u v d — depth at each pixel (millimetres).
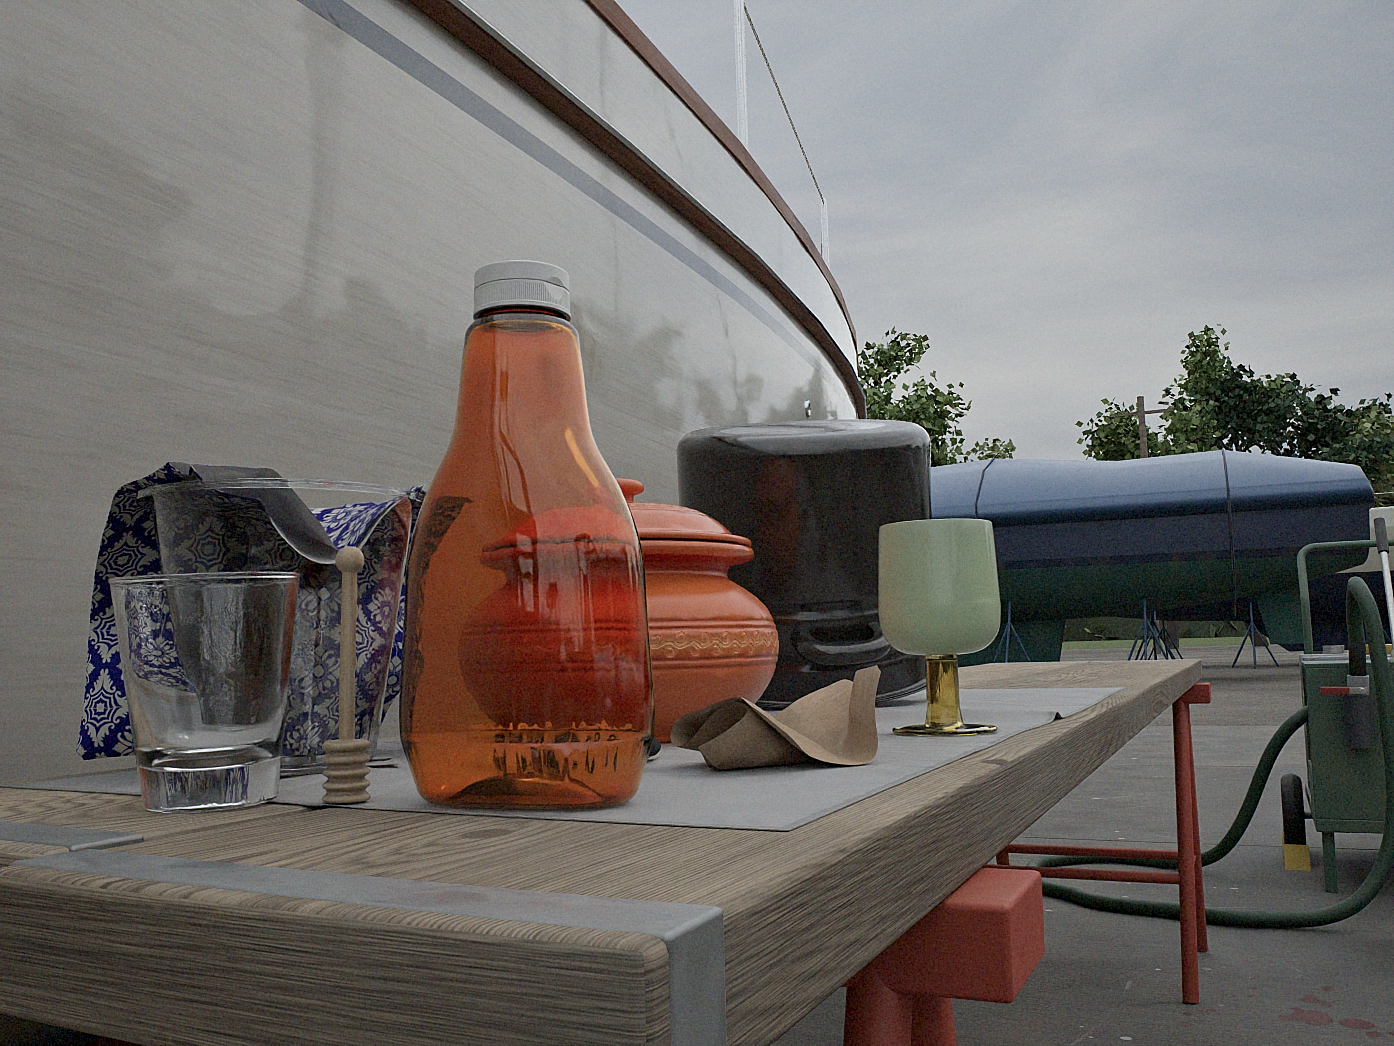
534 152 1491
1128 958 2483
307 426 1110
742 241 2175
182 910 311
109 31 890
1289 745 6874
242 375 1029
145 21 922
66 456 876
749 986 295
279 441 1078
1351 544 3784
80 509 892
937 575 754
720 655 741
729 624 751
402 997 276
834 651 1040
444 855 367
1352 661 2949
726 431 1187
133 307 920
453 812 459
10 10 812
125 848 390
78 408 881
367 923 284
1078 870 2336
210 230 987
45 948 335
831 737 641
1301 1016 2055
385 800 500
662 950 256
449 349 1314
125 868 348
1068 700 1126
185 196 962
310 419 1113
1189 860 2247
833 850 363
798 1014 323
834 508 1067
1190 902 2218
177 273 957
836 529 1070
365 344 1180
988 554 769
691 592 753
